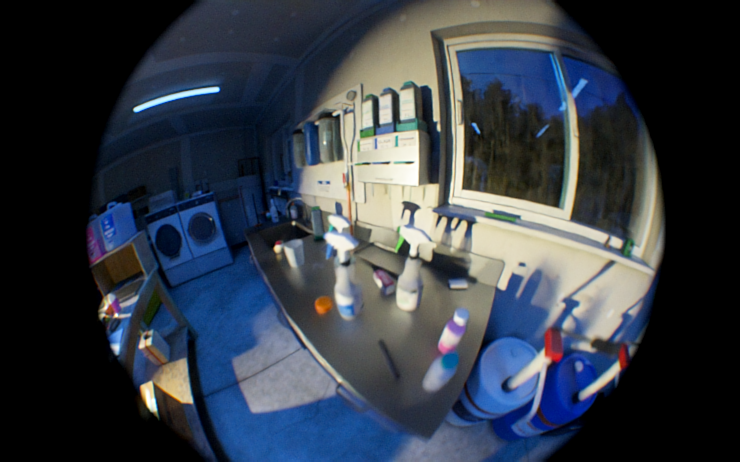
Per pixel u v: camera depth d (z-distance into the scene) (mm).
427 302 567
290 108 1369
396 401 248
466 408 391
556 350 191
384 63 609
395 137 599
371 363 354
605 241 235
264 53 717
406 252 883
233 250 2732
